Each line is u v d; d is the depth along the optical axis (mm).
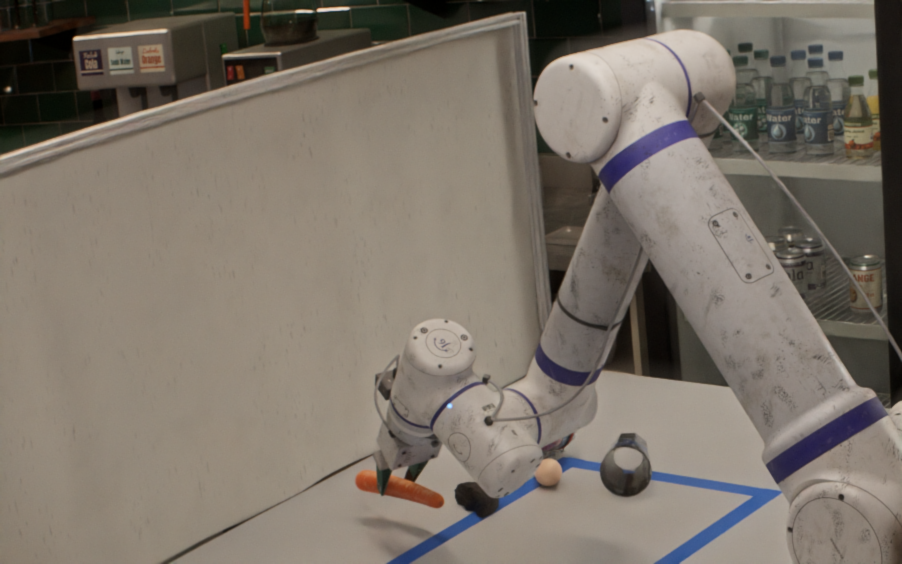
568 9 4263
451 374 2484
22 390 2424
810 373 2117
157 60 4526
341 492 2961
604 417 3220
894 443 2130
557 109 2133
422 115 3092
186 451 2745
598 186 4059
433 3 4373
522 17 3239
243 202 2751
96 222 2497
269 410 2882
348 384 3048
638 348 3848
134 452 2644
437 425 2514
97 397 2556
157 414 2676
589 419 2656
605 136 2107
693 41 2228
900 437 2153
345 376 3039
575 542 2709
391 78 2999
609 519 2784
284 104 2796
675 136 2127
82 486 2564
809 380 2115
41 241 2413
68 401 2512
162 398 2680
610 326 2490
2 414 2398
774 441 2134
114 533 2629
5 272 2361
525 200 3398
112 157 2499
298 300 2910
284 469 2933
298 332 2923
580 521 2783
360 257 3018
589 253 2424
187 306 2689
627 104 2105
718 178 2145
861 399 2123
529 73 3283
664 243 2130
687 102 2197
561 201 4309
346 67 2859
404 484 2769
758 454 3004
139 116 2493
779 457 2128
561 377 2550
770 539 2677
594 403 2647
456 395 2502
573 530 2752
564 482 2939
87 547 2591
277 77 2726
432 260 3186
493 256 3330
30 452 2455
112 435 2595
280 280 2861
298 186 2861
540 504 2857
